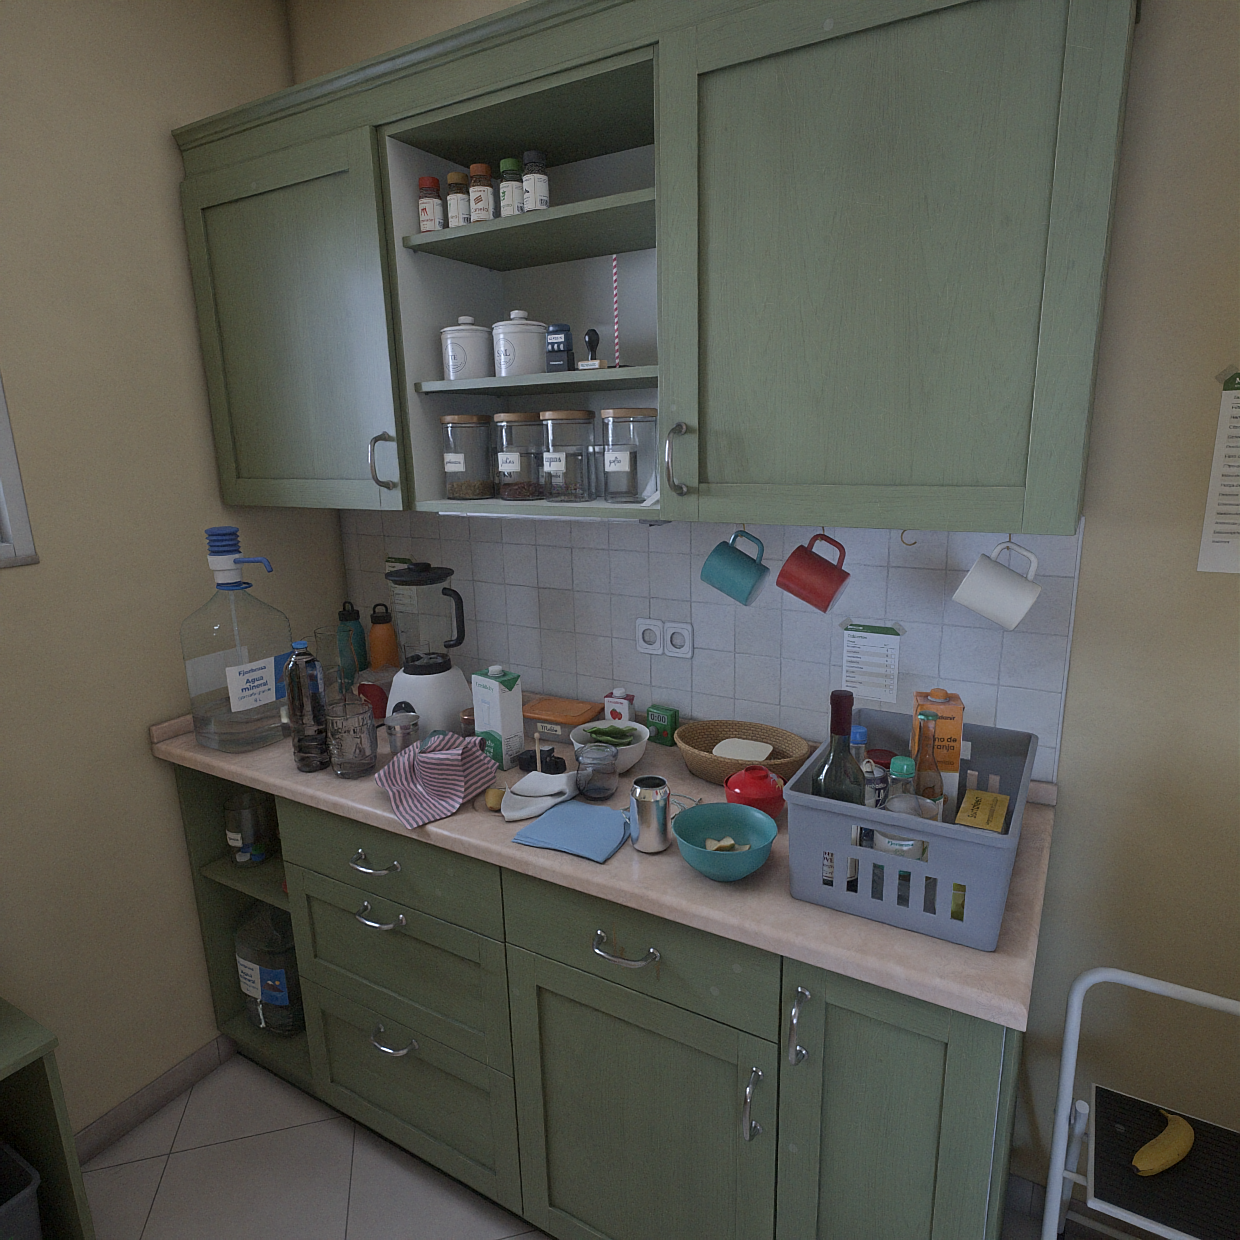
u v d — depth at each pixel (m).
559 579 1.875
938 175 1.014
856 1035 1.081
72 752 1.680
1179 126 1.147
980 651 1.433
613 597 1.809
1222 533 1.221
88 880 1.733
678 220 1.189
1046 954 1.490
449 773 1.434
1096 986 1.457
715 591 1.675
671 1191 1.321
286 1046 1.953
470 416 1.571
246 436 1.813
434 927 1.477
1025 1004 0.936
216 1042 2.035
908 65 1.005
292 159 1.554
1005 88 0.959
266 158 1.589
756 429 1.205
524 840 1.322
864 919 1.100
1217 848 1.314
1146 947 1.400
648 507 1.363
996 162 0.980
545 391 1.660
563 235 1.453
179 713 1.873
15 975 1.628
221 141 1.668
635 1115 1.326
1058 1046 1.515
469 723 1.695
